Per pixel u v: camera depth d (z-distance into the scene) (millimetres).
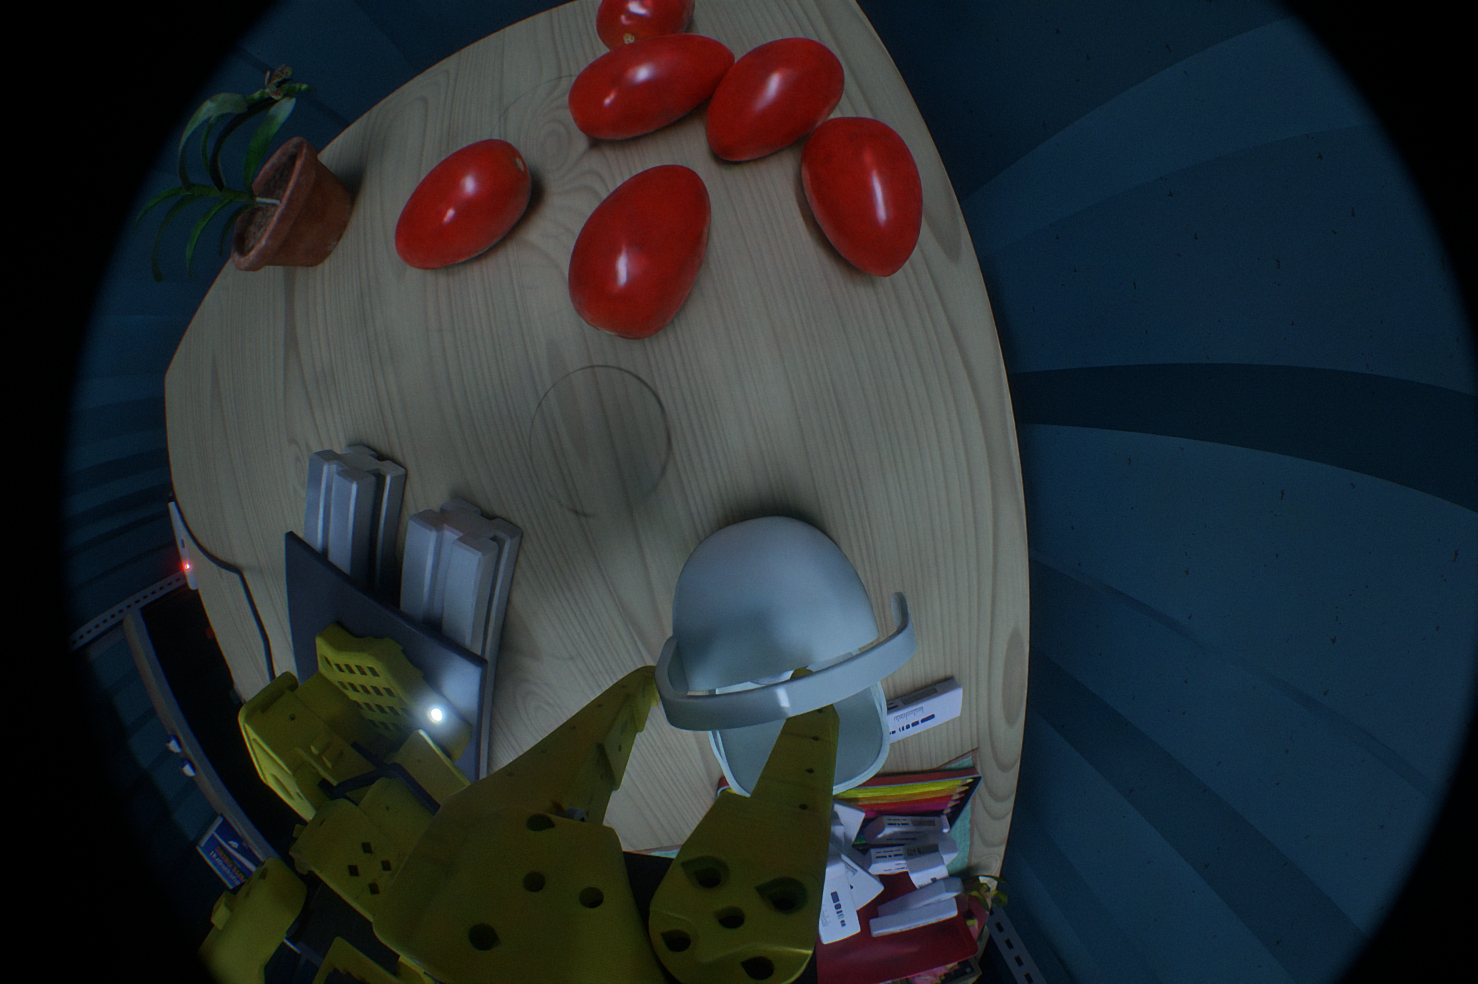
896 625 119
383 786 75
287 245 71
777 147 130
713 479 176
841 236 134
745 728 182
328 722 90
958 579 207
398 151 101
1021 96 129
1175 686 193
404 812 77
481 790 54
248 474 120
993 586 212
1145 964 143
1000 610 216
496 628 166
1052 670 347
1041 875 345
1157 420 159
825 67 99
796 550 128
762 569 124
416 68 130
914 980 217
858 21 122
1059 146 135
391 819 70
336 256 110
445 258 112
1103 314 193
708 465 175
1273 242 60
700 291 157
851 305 167
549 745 74
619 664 190
